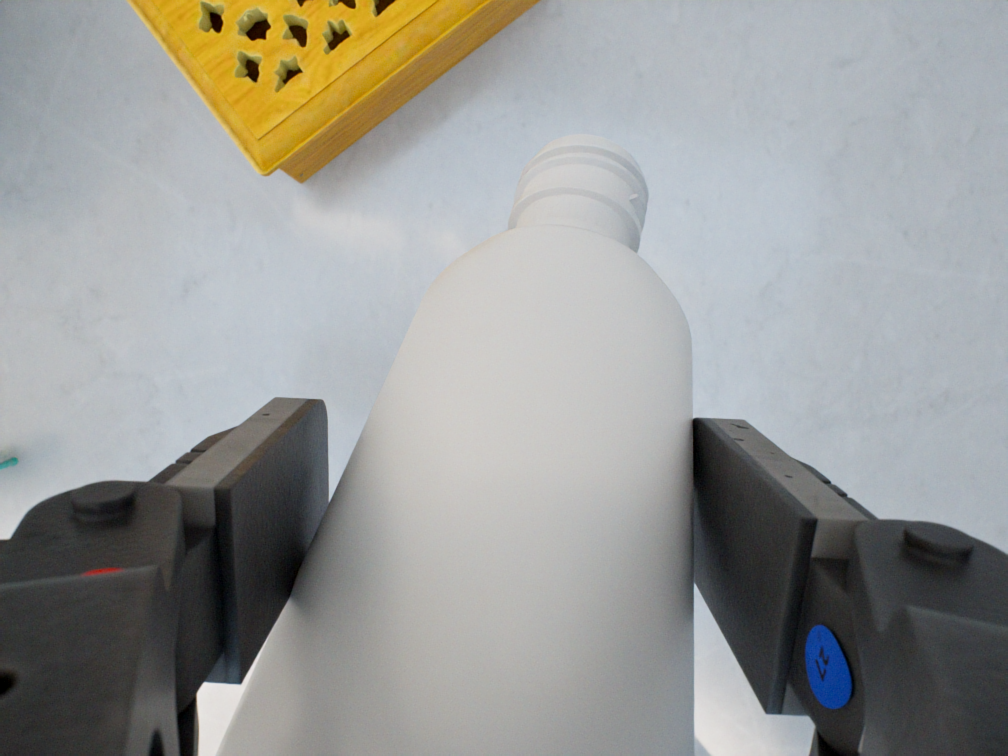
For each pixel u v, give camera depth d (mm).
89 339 309
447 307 100
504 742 68
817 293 315
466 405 88
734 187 308
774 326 317
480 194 305
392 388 97
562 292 96
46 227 302
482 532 79
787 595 64
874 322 318
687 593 82
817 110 304
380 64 238
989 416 326
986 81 304
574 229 102
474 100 300
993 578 50
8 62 292
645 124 303
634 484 84
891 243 313
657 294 100
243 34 239
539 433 85
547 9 295
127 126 297
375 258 308
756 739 346
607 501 82
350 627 76
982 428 326
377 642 74
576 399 88
